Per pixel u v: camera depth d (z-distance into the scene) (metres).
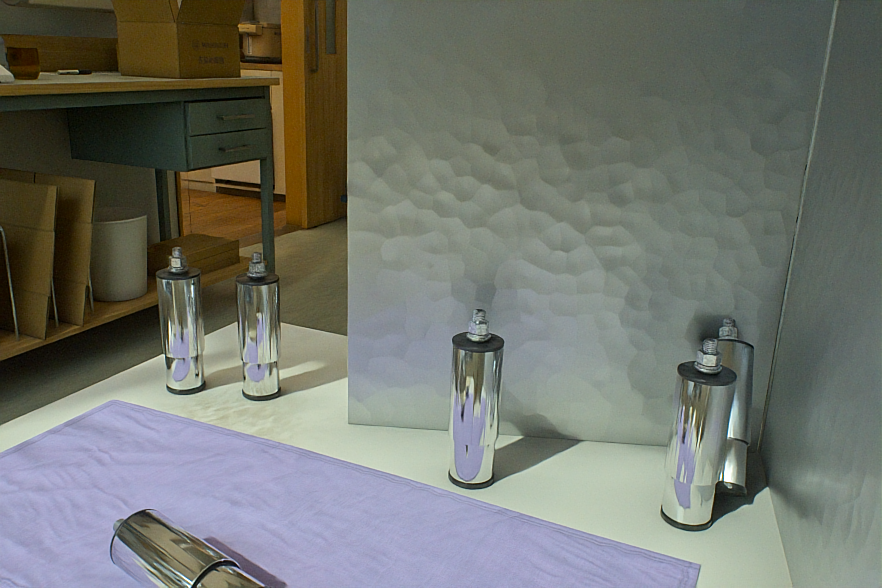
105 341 2.635
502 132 0.515
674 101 0.500
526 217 0.530
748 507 0.497
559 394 0.566
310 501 0.485
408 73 0.509
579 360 0.557
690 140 0.506
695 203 0.518
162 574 0.375
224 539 0.445
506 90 0.507
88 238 2.308
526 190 0.525
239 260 3.072
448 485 0.510
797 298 0.496
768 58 0.488
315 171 4.302
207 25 2.625
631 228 0.526
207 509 0.472
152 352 2.556
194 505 0.476
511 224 0.533
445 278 0.548
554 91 0.505
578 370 0.560
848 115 0.417
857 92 0.404
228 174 5.071
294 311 2.998
